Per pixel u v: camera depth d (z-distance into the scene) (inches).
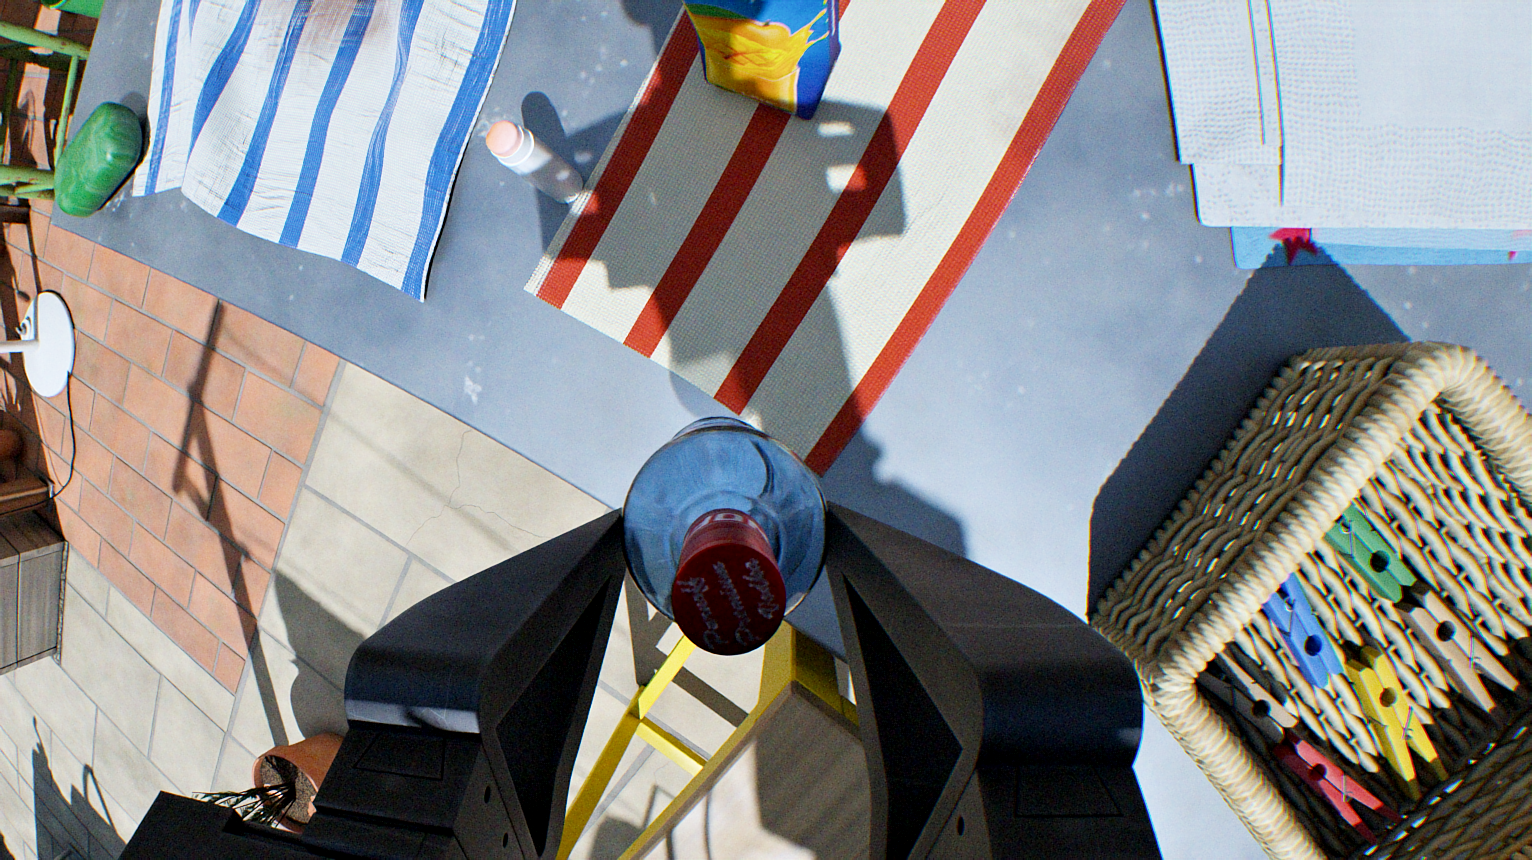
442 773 3.09
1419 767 3.81
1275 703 5.10
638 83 8.49
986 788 2.01
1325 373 3.76
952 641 2.34
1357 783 4.45
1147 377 5.87
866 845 9.10
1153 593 5.87
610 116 8.92
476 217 10.69
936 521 8.30
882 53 6.41
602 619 4.85
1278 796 4.35
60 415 72.86
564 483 44.11
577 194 9.58
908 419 8.13
